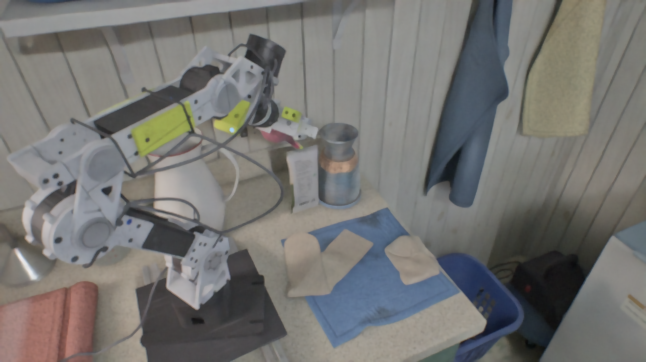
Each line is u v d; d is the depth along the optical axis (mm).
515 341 1754
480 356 1667
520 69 1368
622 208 1581
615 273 1091
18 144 877
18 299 841
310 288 833
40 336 738
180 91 552
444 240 1770
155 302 776
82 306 779
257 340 725
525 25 1268
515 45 1298
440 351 863
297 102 1093
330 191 1017
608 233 1661
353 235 967
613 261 1087
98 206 475
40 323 759
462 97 1217
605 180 1615
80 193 445
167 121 508
